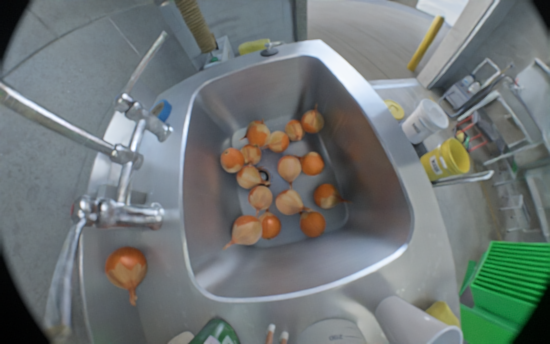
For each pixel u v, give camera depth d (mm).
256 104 440
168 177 203
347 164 325
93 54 105
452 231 626
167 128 242
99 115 149
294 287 133
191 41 530
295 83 397
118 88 198
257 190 357
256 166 461
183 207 184
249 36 627
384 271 111
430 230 116
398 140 179
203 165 284
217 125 413
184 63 559
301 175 430
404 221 145
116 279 72
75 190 86
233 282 166
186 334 80
